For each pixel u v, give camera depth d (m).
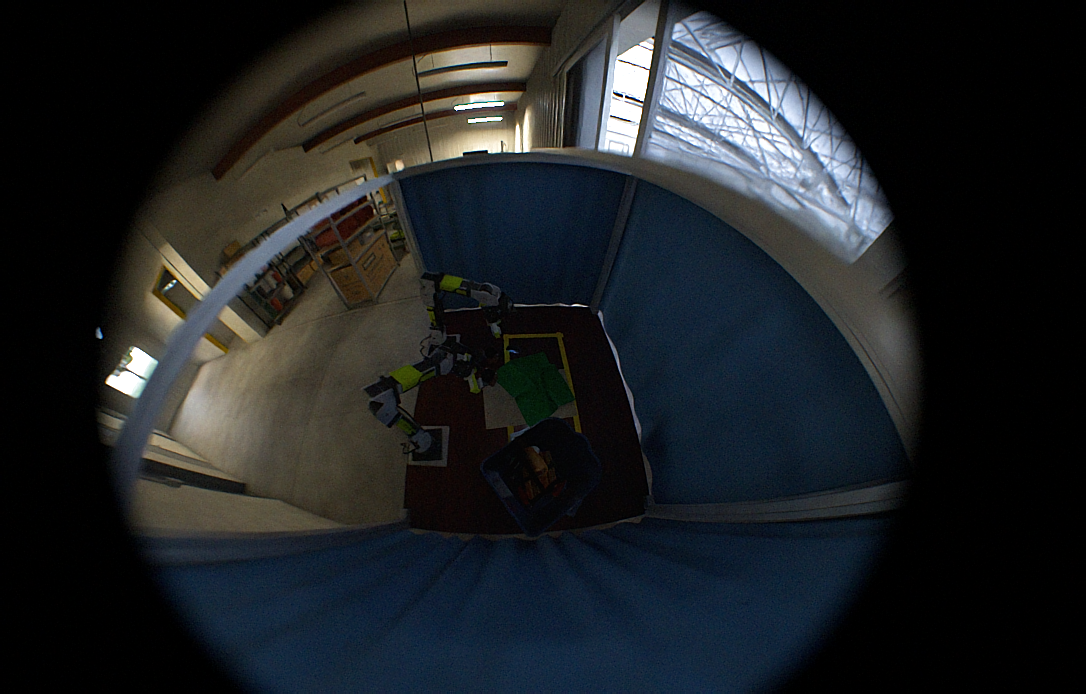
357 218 2.102
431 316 0.866
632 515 0.672
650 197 0.532
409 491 0.753
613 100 1.899
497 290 0.793
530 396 0.963
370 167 5.583
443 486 0.769
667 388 0.664
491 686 0.065
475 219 0.804
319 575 0.183
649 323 0.742
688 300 0.513
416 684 0.057
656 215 0.544
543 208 0.756
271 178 1.641
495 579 0.321
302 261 3.200
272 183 1.732
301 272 3.236
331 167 3.217
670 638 0.084
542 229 0.851
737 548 0.176
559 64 0.626
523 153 0.510
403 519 0.654
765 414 0.271
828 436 0.111
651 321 0.726
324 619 0.092
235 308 1.877
